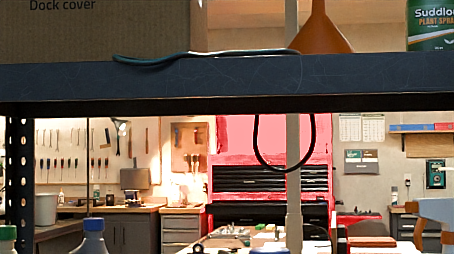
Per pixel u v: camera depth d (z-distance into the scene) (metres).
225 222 6.825
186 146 7.439
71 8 1.030
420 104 1.250
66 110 1.343
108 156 7.555
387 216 7.142
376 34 7.231
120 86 0.937
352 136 7.221
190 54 0.939
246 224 6.820
